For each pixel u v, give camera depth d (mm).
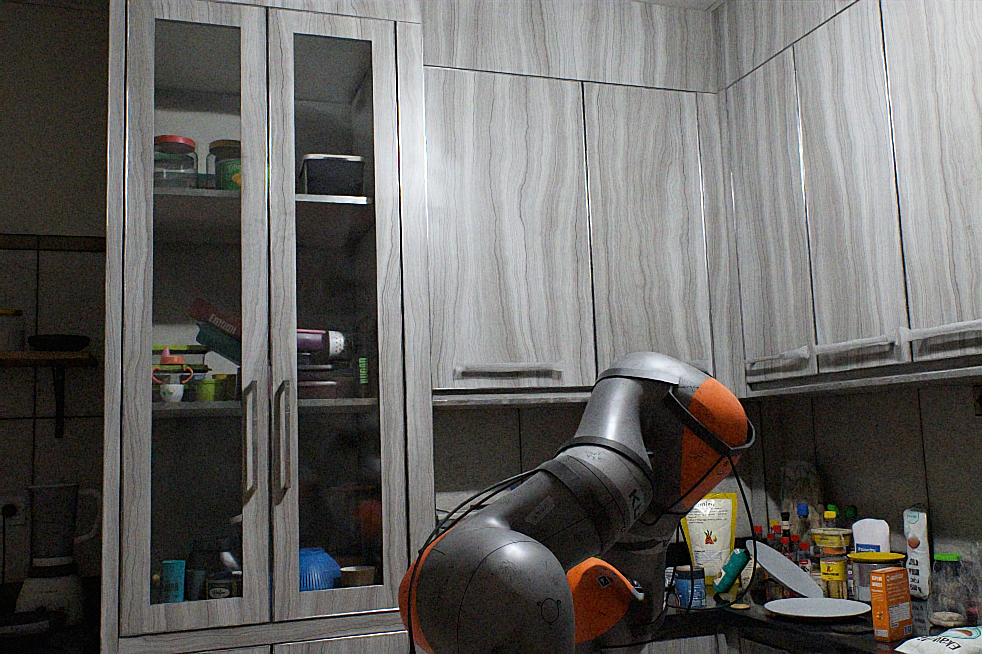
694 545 3073
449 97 2861
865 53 2489
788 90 2805
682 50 3161
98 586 2675
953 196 2203
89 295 2785
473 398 2786
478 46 2918
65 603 2426
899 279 2368
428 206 2794
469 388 2763
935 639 1983
